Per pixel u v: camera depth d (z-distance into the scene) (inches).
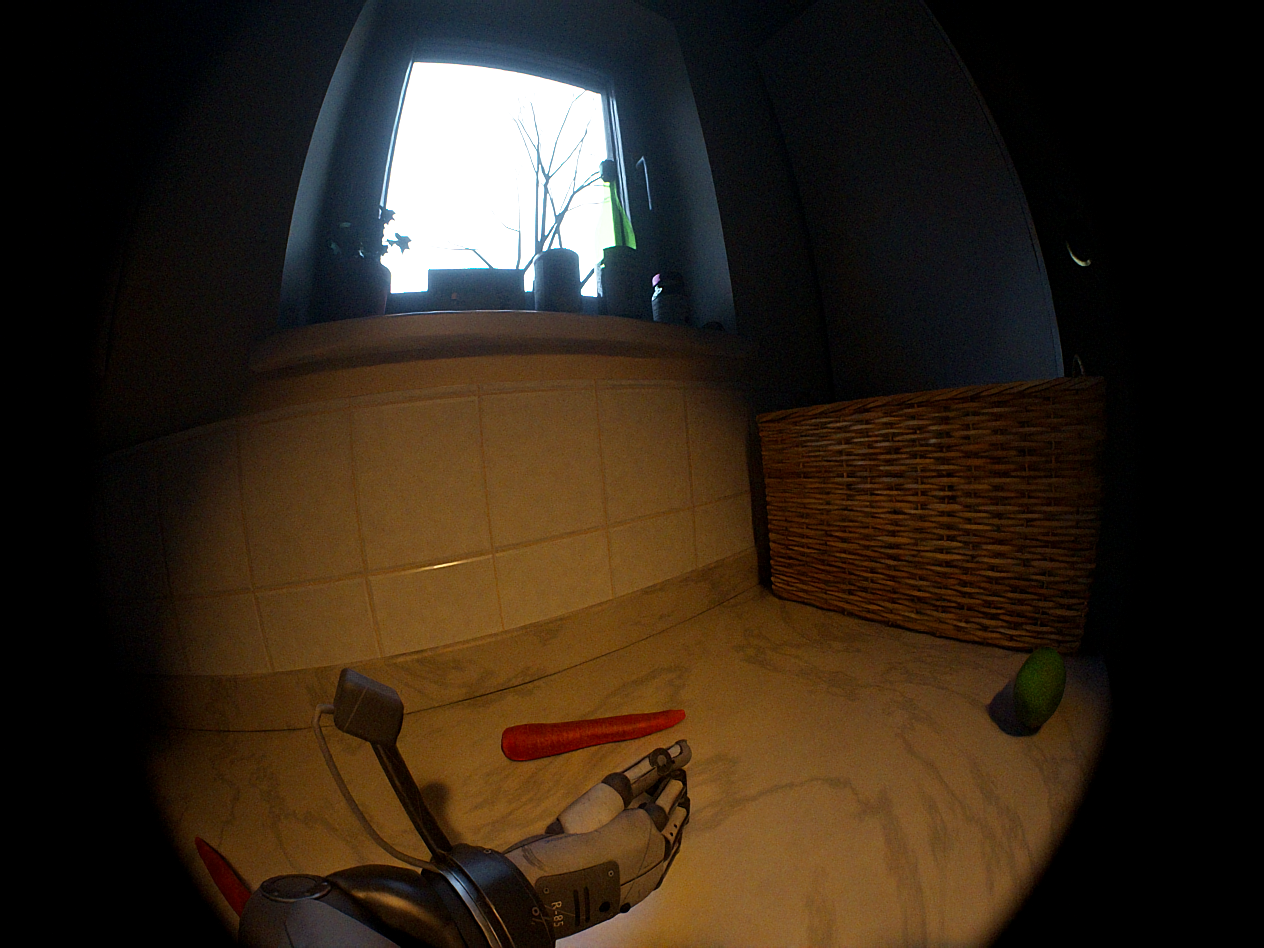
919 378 22.31
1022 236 11.21
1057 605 6.22
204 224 7.19
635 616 18.77
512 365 16.31
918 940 2.25
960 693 8.24
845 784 7.45
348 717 3.56
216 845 2.90
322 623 11.53
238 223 8.53
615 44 25.14
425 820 3.82
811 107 24.69
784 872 5.61
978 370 17.41
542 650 16.19
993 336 15.72
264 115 7.90
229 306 8.94
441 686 13.75
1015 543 8.39
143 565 5.85
